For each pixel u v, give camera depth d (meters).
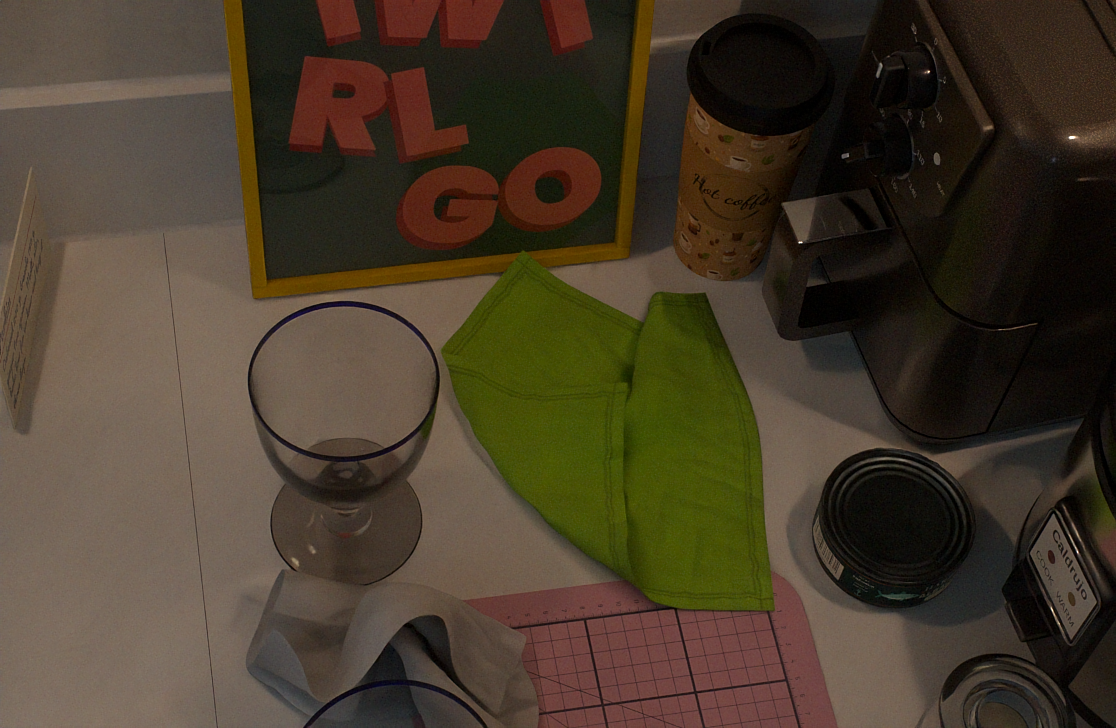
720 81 1.009
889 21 0.966
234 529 1.007
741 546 1.029
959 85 0.904
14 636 0.960
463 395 1.057
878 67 0.923
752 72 1.025
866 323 1.076
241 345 1.076
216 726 0.942
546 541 1.021
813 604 1.015
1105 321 0.998
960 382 1.016
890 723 0.979
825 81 1.016
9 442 1.025
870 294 1.062
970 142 0.901
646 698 0.971
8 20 0.977
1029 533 0.993
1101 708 0.950
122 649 0.961
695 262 1.129
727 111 1.008
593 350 1.097
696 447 1.064
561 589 1.002
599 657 0.981
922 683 0.994
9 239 1.098
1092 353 1.024
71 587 0.979
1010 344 0.990
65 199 1.080
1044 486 1.073
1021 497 1.068
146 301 1.087
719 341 1.109
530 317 1.106
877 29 0.983
